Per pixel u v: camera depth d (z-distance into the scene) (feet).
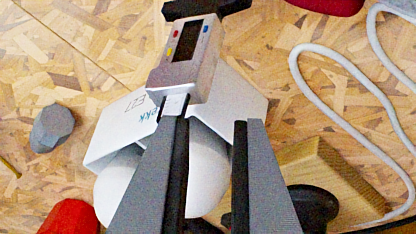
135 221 0.257
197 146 1.404
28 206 2.395
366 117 1.581
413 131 1.588
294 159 1.691
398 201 1.877
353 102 1.543
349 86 1.497
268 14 1.353
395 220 1.973
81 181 2.144
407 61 1.384
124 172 1.541
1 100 1.819
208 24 1.206
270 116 1.656
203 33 1.195
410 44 1.338
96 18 1.458
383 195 1.866
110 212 1.532
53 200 2.308
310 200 1.769
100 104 1.750
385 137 1.633
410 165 1.714
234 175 0.288
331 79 1.490
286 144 1.746
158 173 0.282
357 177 1.774
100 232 2.461
